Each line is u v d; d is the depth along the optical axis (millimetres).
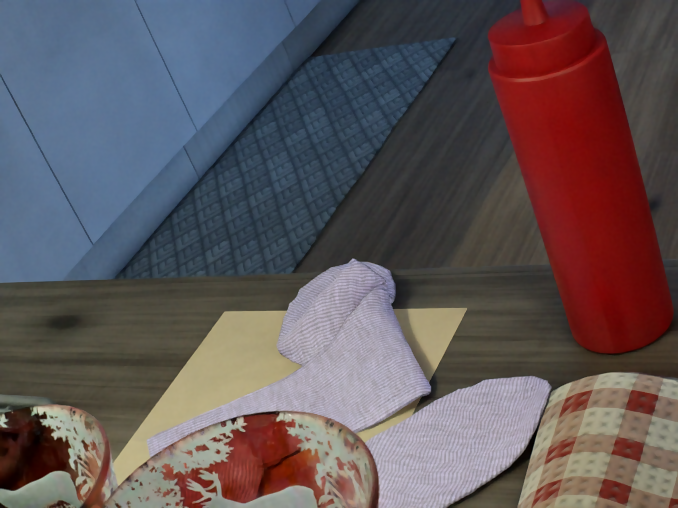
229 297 757
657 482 480
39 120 2546
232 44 3176
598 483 475
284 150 3106
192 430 643
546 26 502
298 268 2581
